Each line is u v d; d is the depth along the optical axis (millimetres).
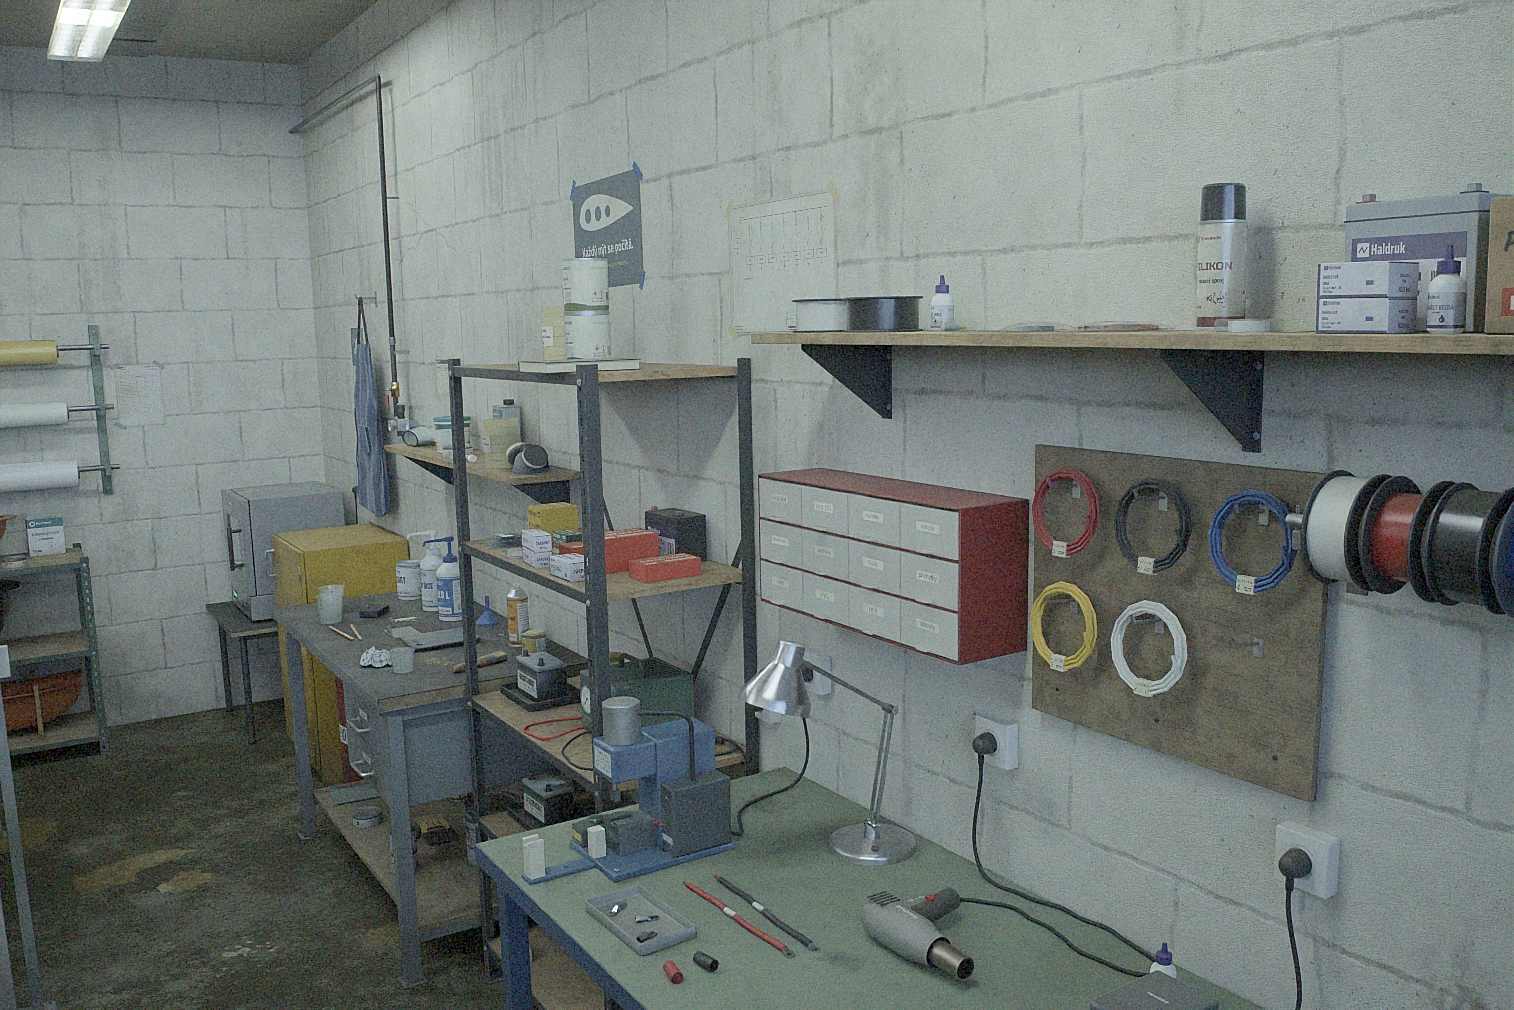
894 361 2413
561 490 3771
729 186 2851
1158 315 1872
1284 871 1698
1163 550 1871
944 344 1930
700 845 2385
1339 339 1372
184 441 5989
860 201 2452
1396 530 1410
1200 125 1773
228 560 5997
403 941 3536
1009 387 2156
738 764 3075
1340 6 1573
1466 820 1538
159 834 4650
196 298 5944
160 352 5884
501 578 4341
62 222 5591
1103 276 1955
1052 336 1738
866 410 2503
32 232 5529
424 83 4535
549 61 3605
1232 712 1792
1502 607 1316
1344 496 1467
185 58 5789
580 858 2397
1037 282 2075
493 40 3946
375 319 5338
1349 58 1571
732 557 3001
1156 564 1839
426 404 4857
